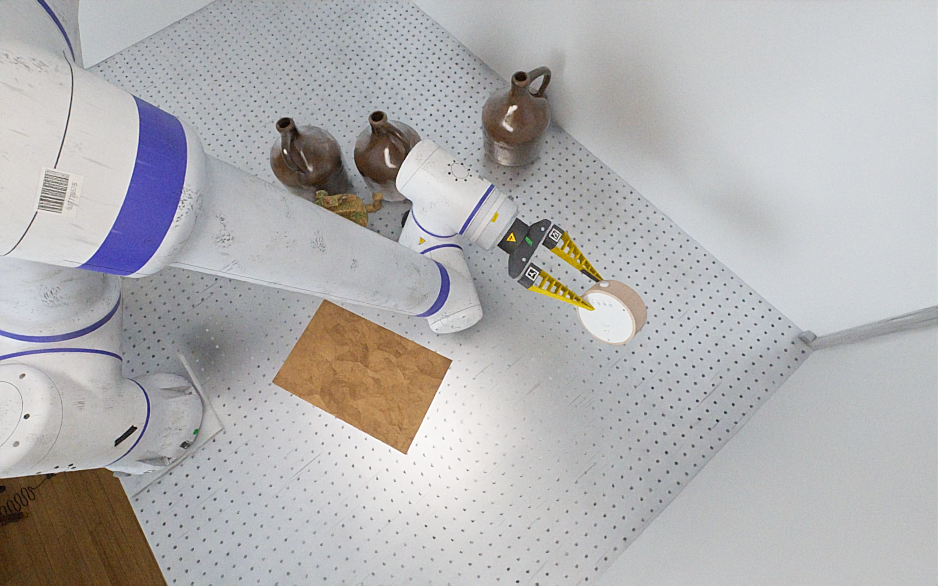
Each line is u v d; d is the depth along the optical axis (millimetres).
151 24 1150
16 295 460
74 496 1588
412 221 665
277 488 738
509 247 620
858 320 688
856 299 667
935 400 458
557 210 915
